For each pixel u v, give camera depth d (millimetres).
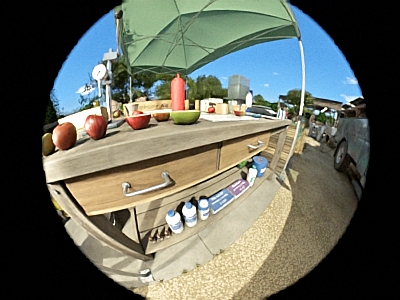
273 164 1139
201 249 500
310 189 891
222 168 387
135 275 155
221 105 657
